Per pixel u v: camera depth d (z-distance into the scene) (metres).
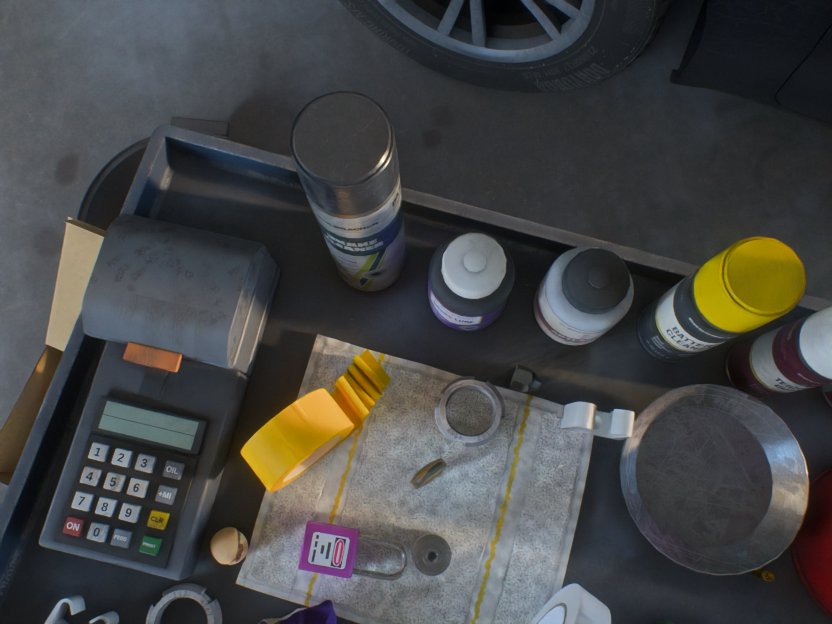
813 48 1.061
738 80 1.210
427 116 1.555
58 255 1.494
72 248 1.187
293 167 0.635
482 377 0.620
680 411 0.596
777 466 0.581
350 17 1.613
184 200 0.661
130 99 1.574
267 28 1.609
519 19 1.390
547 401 0.610
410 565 0.581
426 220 0.652
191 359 0.556
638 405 0.613
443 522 0.588
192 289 0.541
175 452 0.570
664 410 0.590
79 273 1.196
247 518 0.596
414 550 0.564
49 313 1.466
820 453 0.602
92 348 0.622
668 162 1.523
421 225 0.652
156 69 1.590
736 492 0.581
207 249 0.549
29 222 1.512
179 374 0.584
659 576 0.581
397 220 0.513
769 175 1.513
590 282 0.532
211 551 0.561
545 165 1.525
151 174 0.639
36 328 1.460
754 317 0.453
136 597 0.583
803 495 0.562
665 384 0.616
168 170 0.666
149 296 0.540
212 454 0.569
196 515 0.559
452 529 0.587
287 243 0.650
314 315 0.635
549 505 0.590
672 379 0.617
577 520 0.592
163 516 0.553
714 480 0.583
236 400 0.590
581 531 0.590
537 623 0.549
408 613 0.573
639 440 0.587
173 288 0.541
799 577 0.579
